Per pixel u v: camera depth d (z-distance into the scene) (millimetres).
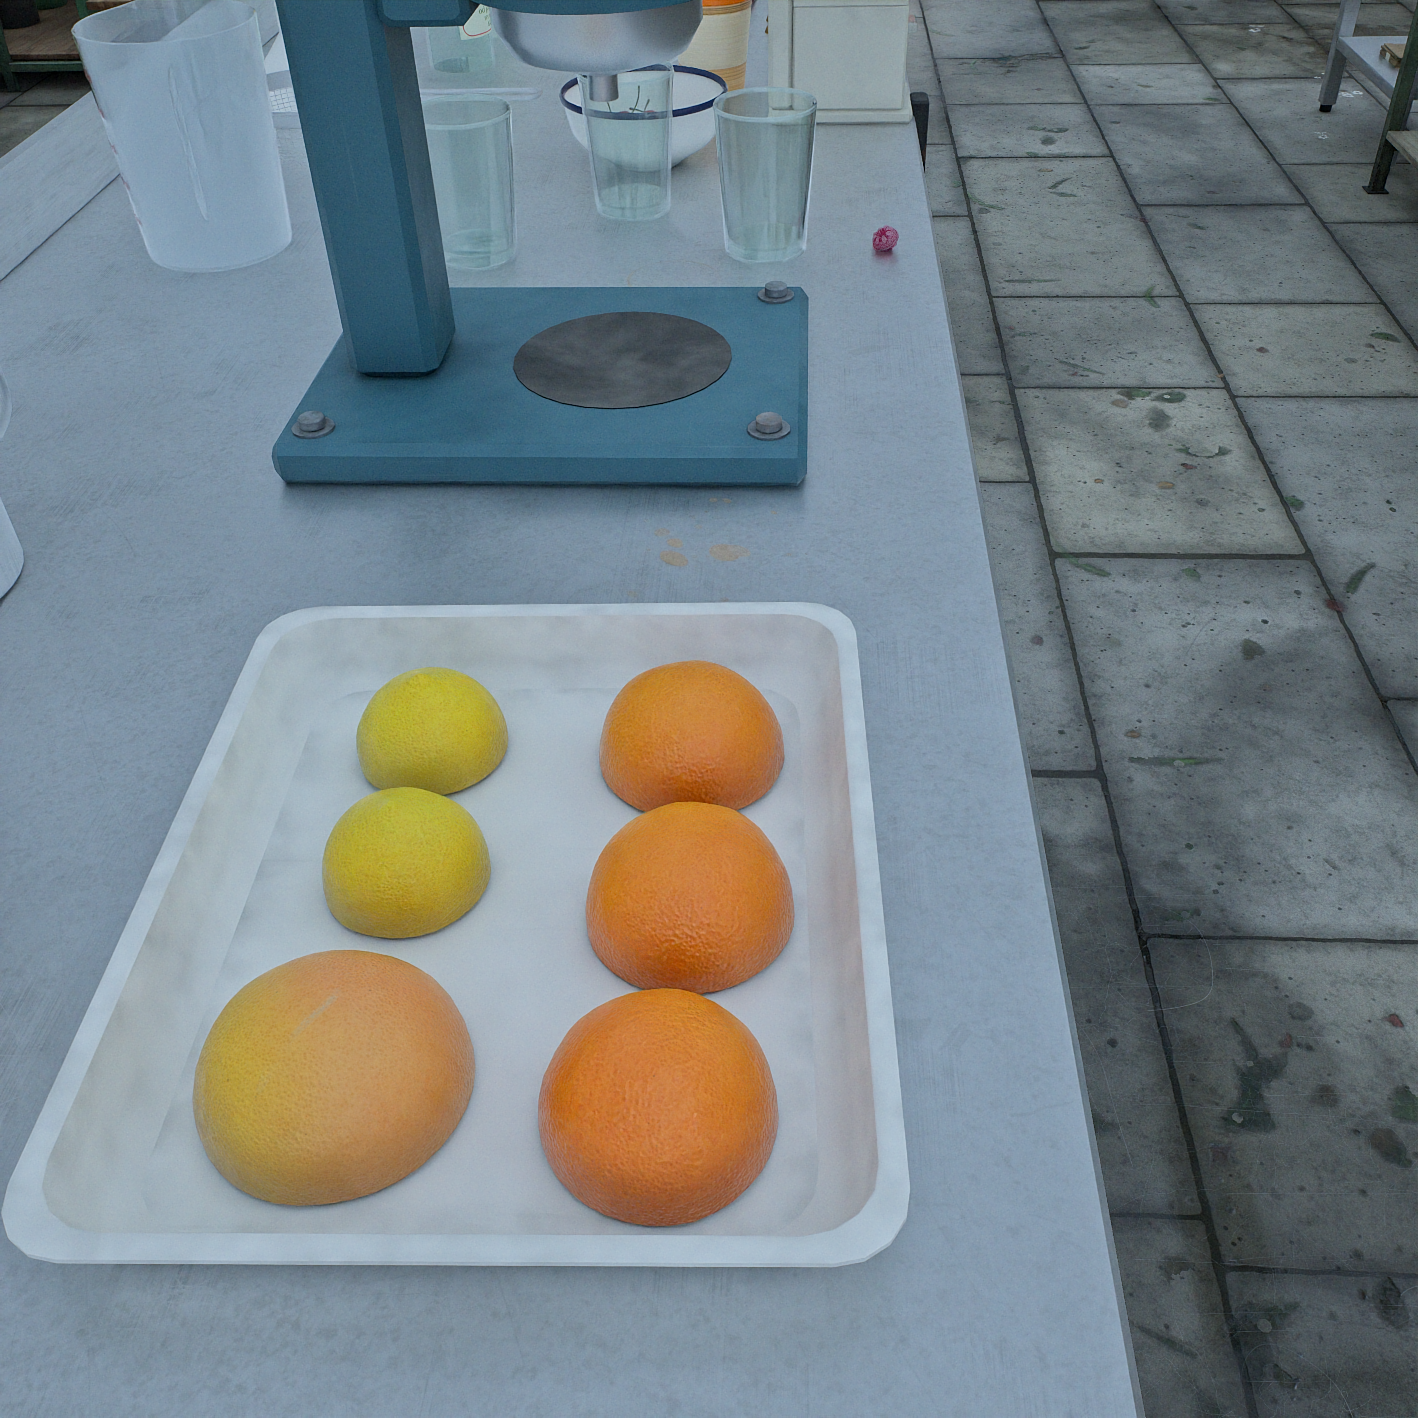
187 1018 466
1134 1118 1448
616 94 704
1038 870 514
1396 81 3324
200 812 507
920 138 1220
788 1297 390
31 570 686
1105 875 1713
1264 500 2371
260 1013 421
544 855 523
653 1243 372
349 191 715
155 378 847
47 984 484
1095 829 1774
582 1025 424
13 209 982
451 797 549
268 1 1441
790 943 487
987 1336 381
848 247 978
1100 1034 1530
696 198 1061
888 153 1129
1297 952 1612
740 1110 405
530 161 1136
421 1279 397
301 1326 388
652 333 820
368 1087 408
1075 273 3128
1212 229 3307
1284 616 2114
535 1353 380
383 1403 371
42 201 1019
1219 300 2998
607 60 653
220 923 498
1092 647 2067
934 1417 364
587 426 736
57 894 517
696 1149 396
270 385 836
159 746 581
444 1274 398
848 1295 390
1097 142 3808
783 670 599
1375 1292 1298
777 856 489
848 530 696
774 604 596
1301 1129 1433
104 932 502
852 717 537
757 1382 373
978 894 505
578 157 1140
